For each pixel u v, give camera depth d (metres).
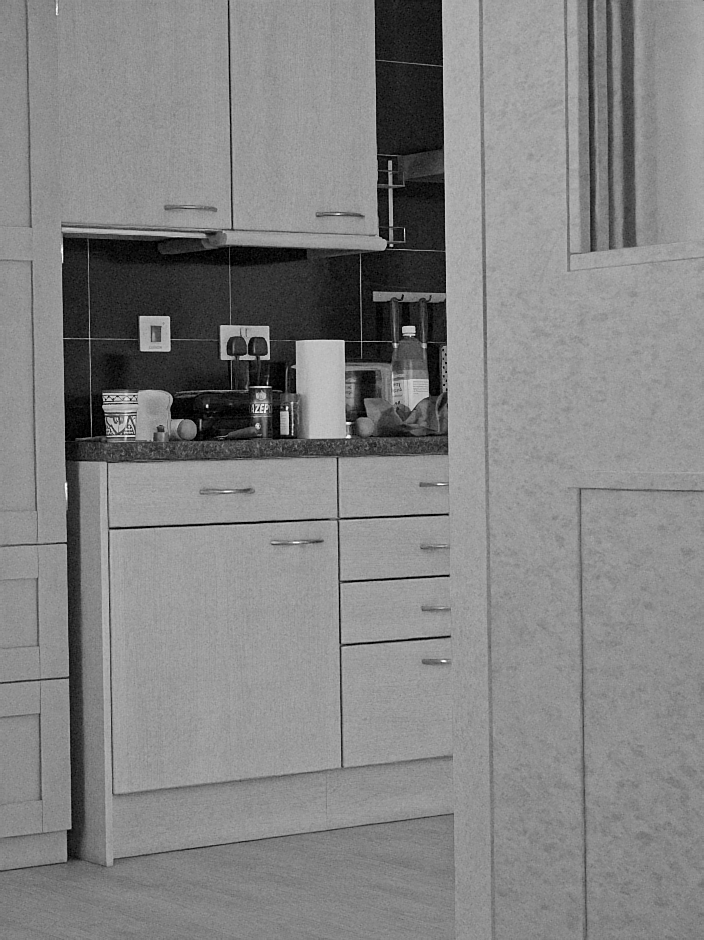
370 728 5.457
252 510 5.268
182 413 5.578
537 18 1.924
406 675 5.514
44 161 5.047
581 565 1.893
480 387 2.050
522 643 1.961
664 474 1.799
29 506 5.043
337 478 5.408
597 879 1.885
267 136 5.597
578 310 1.888
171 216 5.448
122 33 5.371
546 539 1.930
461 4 2.059
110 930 4.428
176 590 5.157
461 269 2.088
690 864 1.790
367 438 5.425
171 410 5.562
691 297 1.774
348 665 5.420
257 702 5.280
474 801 2.072
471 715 2.072
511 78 1.955
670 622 1.803
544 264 1.924
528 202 1.940
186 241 5.675
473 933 2.078
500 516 1.983
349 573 5.419
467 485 2.069
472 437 2.061
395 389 5.871
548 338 1.922
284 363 6.006
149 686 5.121
